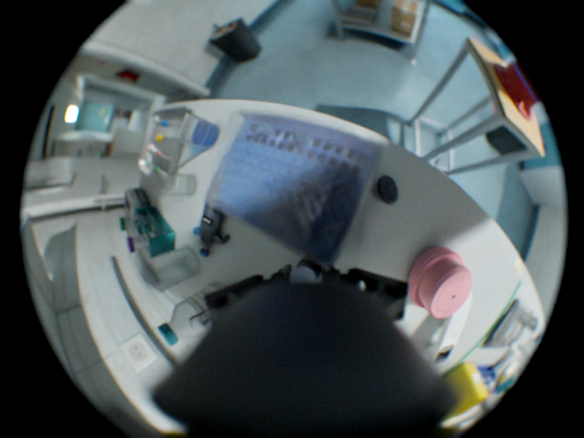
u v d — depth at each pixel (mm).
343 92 893
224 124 215
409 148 811
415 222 147
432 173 131
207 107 225
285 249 205
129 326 184
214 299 80
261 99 1110
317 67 908
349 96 886
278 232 205
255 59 1065
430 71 562
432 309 99
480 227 108
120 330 152
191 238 273
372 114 859
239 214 222
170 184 267
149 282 374
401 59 638
